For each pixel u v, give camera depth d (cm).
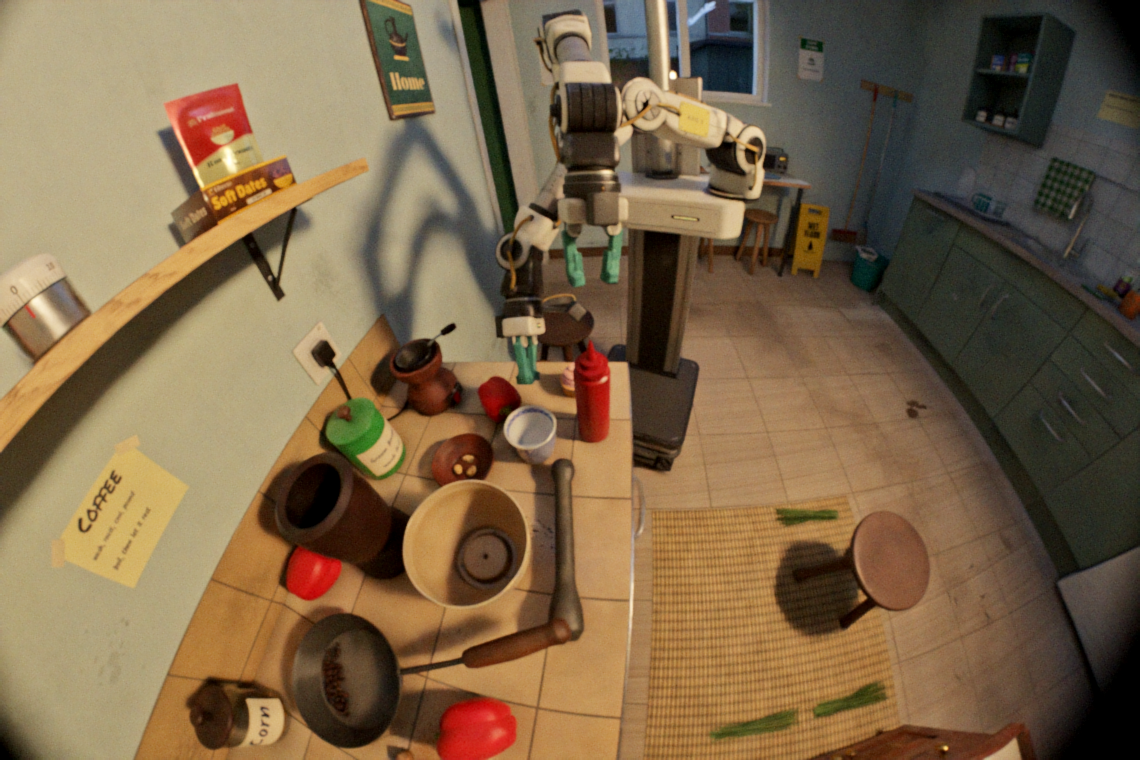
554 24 32.5
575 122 28.4
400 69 61.6
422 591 28.5
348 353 57.5
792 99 147.9
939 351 103.9
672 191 61.7
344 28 42.1
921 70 92.6
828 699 40.4
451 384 63.1
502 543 40.2
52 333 7.0
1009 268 55.9
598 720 22.2
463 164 106.2
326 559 36.2
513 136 197.7
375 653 29.2
